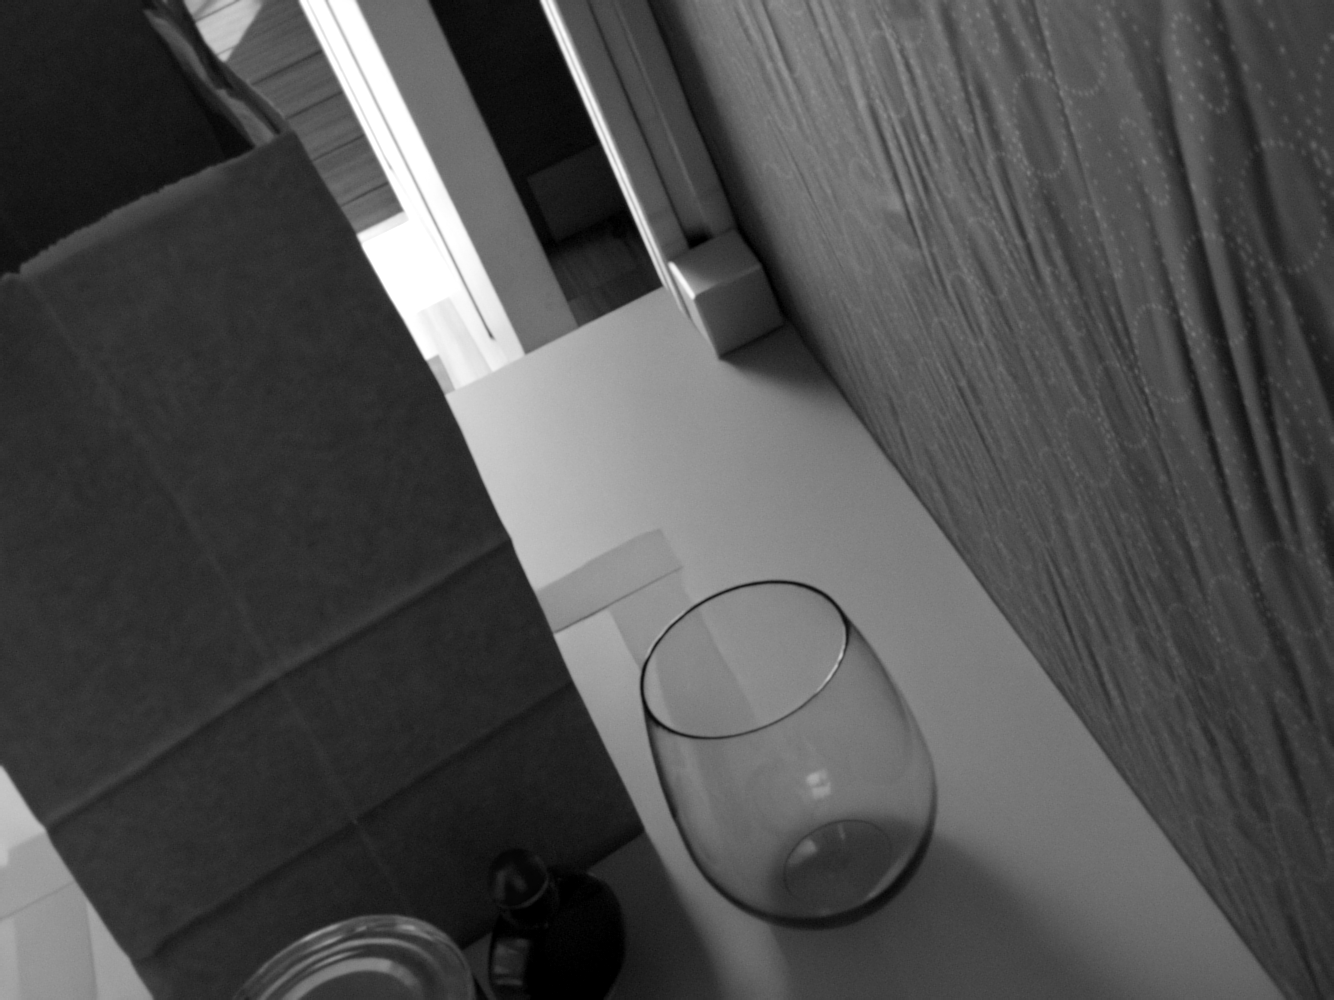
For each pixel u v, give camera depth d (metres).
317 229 0.732
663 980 0.837
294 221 0.728
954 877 0.825
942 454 0.878
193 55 0.841
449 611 0.814
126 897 0.807
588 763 0.868
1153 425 0.569
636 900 0.870
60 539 0.744
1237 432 0.505
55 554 0.745
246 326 0.740
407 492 0.788
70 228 0.975
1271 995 0.744
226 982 0.841
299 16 3.463
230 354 0.743
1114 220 0.518
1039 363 0.654
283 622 0.792
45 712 0.763
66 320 0.725
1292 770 0.599
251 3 3.563
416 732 0.829
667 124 1.083
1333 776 0.564
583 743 0.862
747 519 1.013
